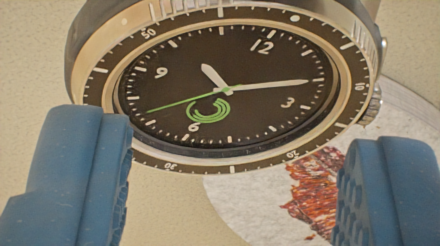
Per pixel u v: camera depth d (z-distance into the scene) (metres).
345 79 0.168
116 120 0.136
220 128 0.180
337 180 0.145
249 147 0.185
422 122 0.282
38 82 0.271
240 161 0.185
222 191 0.303
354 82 0.169
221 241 0.348
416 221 0.123
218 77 0.168
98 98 0.167
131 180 0.313
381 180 0.130
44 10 0.249
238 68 0.166
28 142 0.292
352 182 0.135
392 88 0.279
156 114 0.175
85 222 0.118
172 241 0.345
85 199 0.121
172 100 0.172
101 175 0.125
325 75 0.170
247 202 0.309
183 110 0.175
